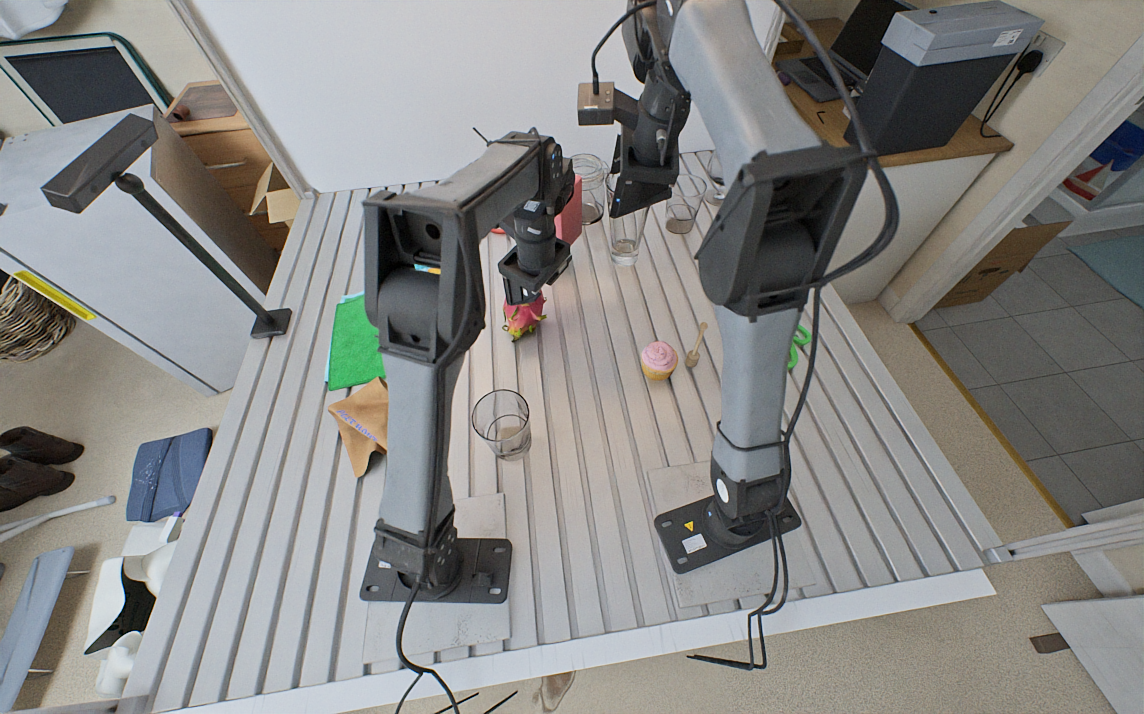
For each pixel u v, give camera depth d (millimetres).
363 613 534
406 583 488
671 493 595
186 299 1408
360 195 1029
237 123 1520
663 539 552
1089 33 1114
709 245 356
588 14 820
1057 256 2051
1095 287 1935
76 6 1494
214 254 1350
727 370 409
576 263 876
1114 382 1661
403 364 369
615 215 615
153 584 996
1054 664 1177
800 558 544
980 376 1693
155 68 1672
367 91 873
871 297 1901
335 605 540
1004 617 1241
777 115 307
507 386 715
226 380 1709
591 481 620
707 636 513
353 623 529
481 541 557
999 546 541
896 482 607
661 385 707
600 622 522
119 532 1449
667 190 556
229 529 597
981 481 1462
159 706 488
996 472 1478
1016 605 1257
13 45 1523
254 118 867
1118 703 1103
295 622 531
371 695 491
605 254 888
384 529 431
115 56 1590
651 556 562
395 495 418
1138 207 2036
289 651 514
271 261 1785
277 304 835
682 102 449
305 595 548
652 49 441
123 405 1731
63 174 485
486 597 521
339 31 786
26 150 1228
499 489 629
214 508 619
